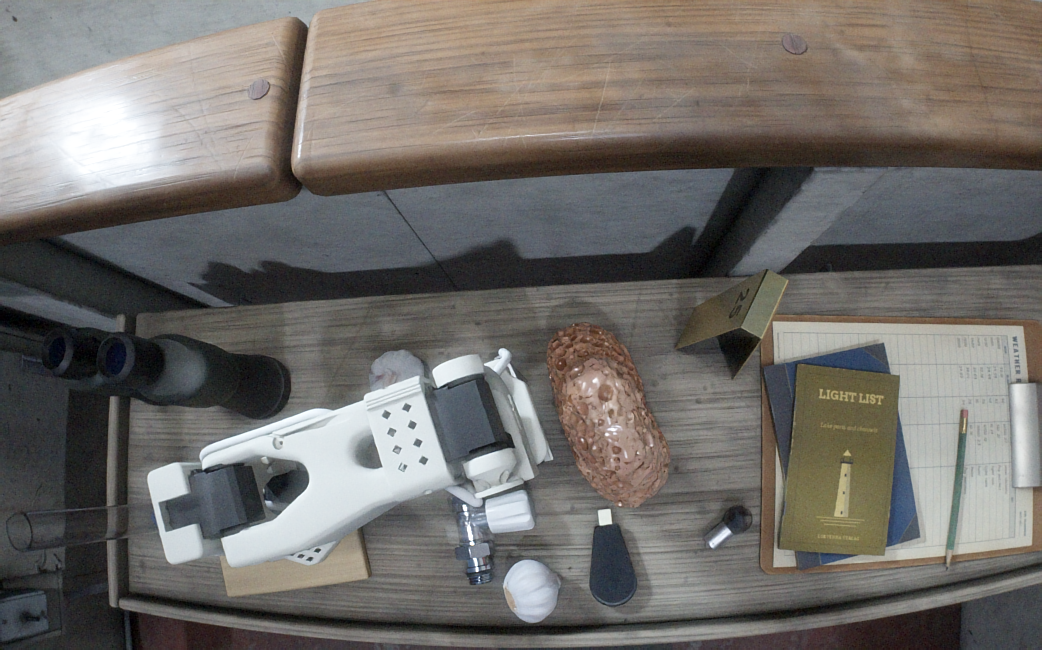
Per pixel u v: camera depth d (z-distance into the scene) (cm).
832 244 63.8
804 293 51.1
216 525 26.7
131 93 32.6
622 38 29.3
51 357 39.0
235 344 56.1
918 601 42.5
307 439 27.1
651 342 51.7
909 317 49.1
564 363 43.8
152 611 49.5
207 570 51.6
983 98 26.5
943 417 46.7
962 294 49.2
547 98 28.9
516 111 29.0
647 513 48.7
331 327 55.3
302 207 50.6
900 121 26.7
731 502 48.1
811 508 45.7
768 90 27.8
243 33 32.4
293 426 27.5
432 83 29.9
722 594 46.5
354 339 54.8
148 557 52.5
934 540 44.6
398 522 50.8
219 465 27.6
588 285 53.4
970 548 43.9
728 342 51.0
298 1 40.3
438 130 29.2
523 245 63.0
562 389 41.6
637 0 29.7
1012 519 43.8
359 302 55.5
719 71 28.3
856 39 28.0
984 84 26.6
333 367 54.4
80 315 58.6
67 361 38.3
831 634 118.1
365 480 26.4
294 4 40.4
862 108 27.1
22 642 71.2
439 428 26.0
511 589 44.8
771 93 27.8
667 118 28.0
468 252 64.6
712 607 46.4
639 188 49.3
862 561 45.1
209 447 31.9
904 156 28.1
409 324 54.5
